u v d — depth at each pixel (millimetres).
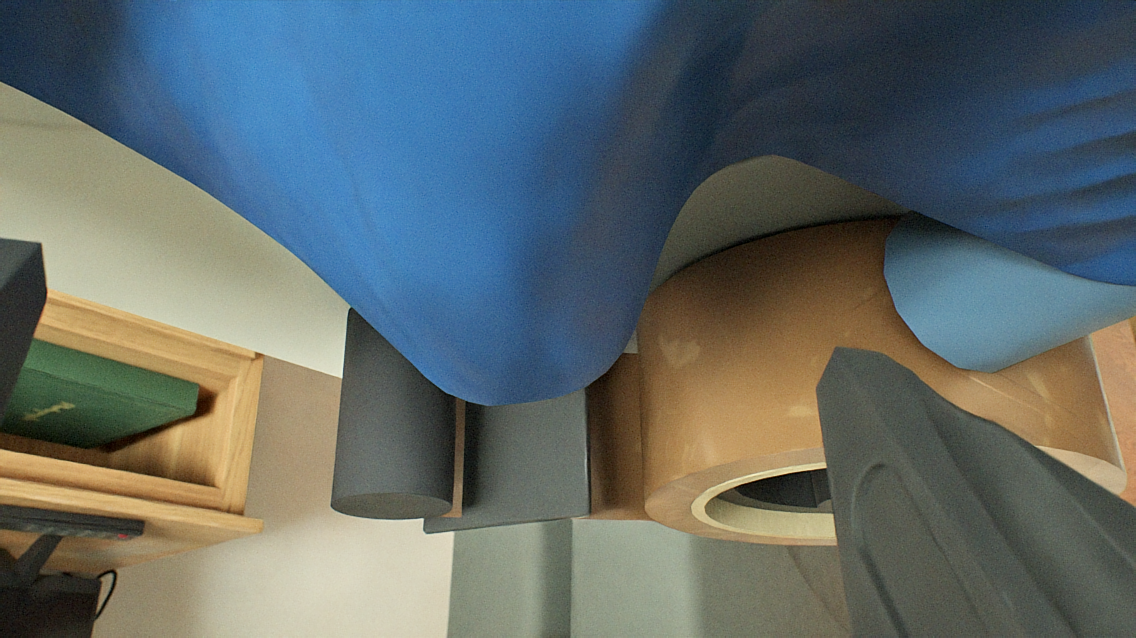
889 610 74
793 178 197
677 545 1323
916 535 73
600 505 258
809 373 201
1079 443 199
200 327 270
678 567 1311
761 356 207
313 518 1973
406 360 237
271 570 1875
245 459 1430
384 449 228
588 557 1421
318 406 2052
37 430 1520
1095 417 206
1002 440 79
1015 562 65
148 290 248
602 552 1401
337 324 269
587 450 245
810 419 197
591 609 1387
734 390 209
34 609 1350
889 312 201
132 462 1621
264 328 271
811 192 202
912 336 199
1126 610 66
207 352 1430
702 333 219
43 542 1328
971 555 65
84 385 1349
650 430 233
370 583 2036
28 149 192
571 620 1420
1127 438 2924
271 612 1854
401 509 239
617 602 1354
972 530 67
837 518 83
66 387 1352
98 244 227
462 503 253
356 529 2044
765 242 216
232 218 216
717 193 201
